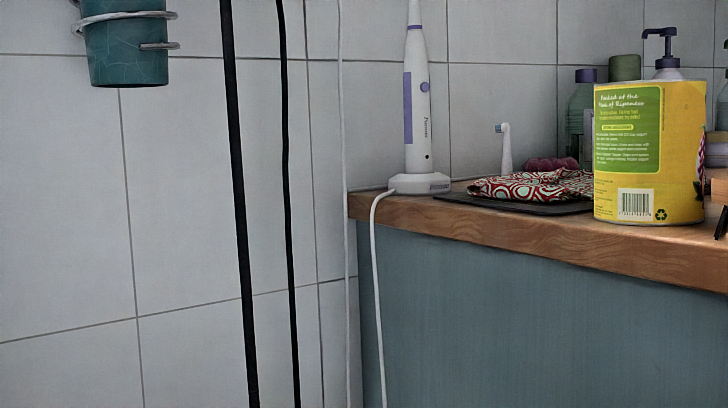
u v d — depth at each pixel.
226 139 0.659
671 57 0.937
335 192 0.733
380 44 0.750
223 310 0.672
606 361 0.469
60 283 0.586
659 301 0.428
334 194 0.733
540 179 0.660
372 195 0.703
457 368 0.616
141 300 0.626
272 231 0.695
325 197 0.727
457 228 0.578
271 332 0.704
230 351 0.680
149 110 0.616
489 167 0.857
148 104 0.615
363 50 0.738
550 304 0.509
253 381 0.381
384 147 0.764
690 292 0.409
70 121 0.580
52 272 0.582
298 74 0.697
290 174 0.701
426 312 0.650
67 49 0.574
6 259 0.561
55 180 0.577
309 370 0.733
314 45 0.705
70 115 0.580
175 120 0.630
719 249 0.379
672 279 0.406
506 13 0.852
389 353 0.715
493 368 0.573
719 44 1.125
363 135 0.747
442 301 0.626
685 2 1.062
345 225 0.707
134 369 0.628
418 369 0.671
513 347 0.549
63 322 0.590
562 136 0.928
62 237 0.584
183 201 0.641
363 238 0.739
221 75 0.651
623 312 0.453
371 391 0.756
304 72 0.701
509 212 0.540
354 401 0.770
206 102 0.645
